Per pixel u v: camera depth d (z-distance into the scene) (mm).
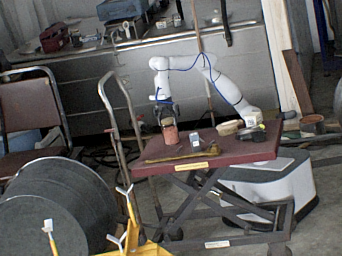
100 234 3895
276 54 5320
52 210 3719
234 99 4061
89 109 5914
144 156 3764
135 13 5802
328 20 6628
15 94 4639
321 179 4579
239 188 4120
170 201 4762
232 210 4023
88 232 3769
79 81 5844
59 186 3814
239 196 3934
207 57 3890
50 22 7707
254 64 5515
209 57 3909
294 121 5458
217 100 5671
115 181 5259
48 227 3063
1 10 6899
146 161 3648
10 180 4074
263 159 3477
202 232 4255
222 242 3709
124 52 5689
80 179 3931
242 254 3915
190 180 3790
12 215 3778
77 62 5795
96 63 5766
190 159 3584
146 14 6110
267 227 4068
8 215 3783
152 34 5696
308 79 6412
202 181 3960
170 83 5700
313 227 4024
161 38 5614
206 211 4059
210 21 5681
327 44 7115
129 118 5870
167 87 3758
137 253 3129
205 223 4355
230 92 4022
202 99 5692
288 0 5326
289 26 5320
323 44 6479
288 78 5356
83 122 5964
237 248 3988
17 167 4381
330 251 3749
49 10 7723
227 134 3793
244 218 4150
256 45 5463
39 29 7428
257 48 5469
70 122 5987
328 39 7349
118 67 5741
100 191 3981
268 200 4010
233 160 3509
